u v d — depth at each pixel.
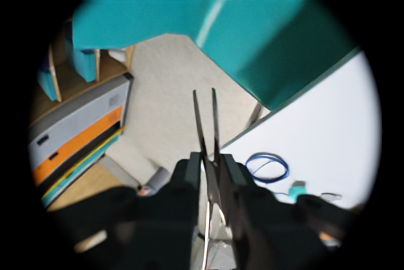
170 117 1.540
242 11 0.396
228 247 1.823
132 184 3.411
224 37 0.459
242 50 0.460
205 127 1.394
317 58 0.376
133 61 1.315
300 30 0.361
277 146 0.274
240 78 0.513
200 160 0.080
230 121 1.222
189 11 0.405
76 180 3.000
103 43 0.302
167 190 0.051
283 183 0.322
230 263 2.476
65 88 1.009
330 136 0.217
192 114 1.371
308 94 0.200
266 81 0.480
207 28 0.457
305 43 0.372
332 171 0.248
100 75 1.206
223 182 0.076
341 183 0.252
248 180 0.071
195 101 0.085
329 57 0.360
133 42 0.357
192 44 0.986
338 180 0.252
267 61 0.446
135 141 2.251
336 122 0.201
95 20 0.253
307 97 0.202
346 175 0.239
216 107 0.084
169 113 1.510
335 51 0.344
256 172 0.341
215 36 0.468
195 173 0.066
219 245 1.847
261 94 0.509
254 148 0.302
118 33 0.309
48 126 0.877
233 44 0.461
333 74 0.171
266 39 0.413
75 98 1.054
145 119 1.773
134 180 3.472
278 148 0.276
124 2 0.264
